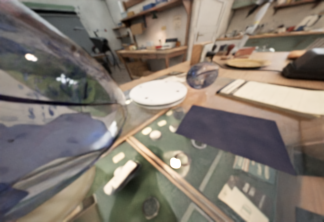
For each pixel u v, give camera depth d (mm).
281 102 153
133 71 2378
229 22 2038
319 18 1396
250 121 137
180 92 182
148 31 1778
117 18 3723
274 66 310
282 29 1579
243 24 1949
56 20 2916
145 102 167
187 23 1296
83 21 3384
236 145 111
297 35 1429
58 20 2941
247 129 127
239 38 1798
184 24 1358
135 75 2492
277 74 258
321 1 1363
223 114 154
